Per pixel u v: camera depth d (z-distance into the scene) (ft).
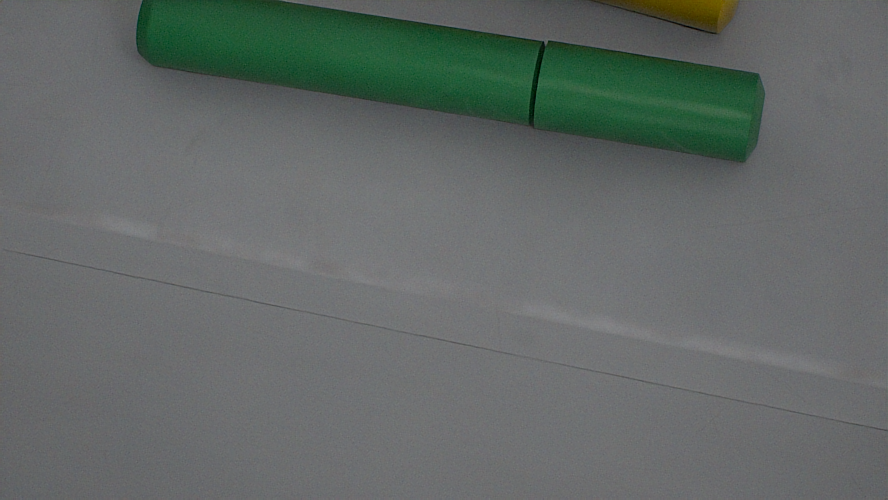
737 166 1.553
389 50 1.543
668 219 1.533
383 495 1.901
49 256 1.603
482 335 1.543
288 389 1.777
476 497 1.859
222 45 1.560
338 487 1.910
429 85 1.543
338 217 1.541
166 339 1.756
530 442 1.750
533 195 1.546
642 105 1.519
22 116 1.593
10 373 1.882
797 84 1.588
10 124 1.590
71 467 2.018
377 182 1.555
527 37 1.616
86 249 1.580
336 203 1.547
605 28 1.618
